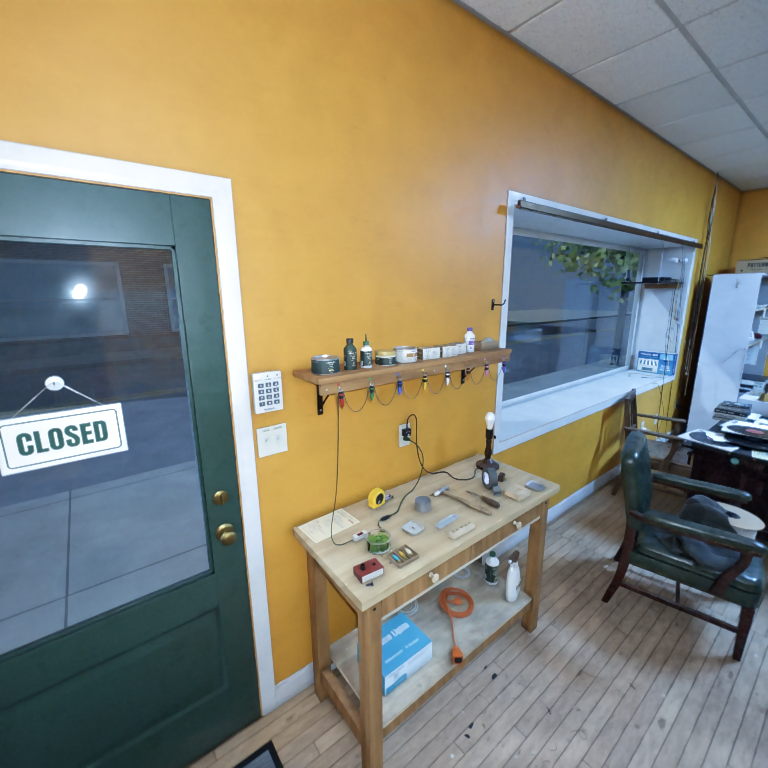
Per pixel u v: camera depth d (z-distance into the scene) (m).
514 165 2.079
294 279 1.424
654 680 1.812
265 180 1.301
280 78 1.276
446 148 1.766
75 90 0.980
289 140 1.328
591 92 2.412
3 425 1.000
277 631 1.643
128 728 1.332
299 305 1.453
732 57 2.067
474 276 2.032
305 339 1.492
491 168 1.972
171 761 1.447
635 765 1.487
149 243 1.131
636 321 4.607
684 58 2.072
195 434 1.307
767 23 1.806
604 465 3.591
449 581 2.140
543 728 1.615
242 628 1.537
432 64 1.640
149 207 1.116
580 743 1.560
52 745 1.198
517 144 2.065
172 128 1.118
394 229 1.663
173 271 1.189
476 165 1.902
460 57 1.726
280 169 1.325
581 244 3.514
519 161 2.099
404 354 1.613
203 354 1.274
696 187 3.843
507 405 3.216
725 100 2.532
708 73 2.223
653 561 2.060
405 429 1.880
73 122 0.988
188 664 1.426
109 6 0.992
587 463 3.344
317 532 1.546
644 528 2.091
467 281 2.005
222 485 1.388
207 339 1.273
